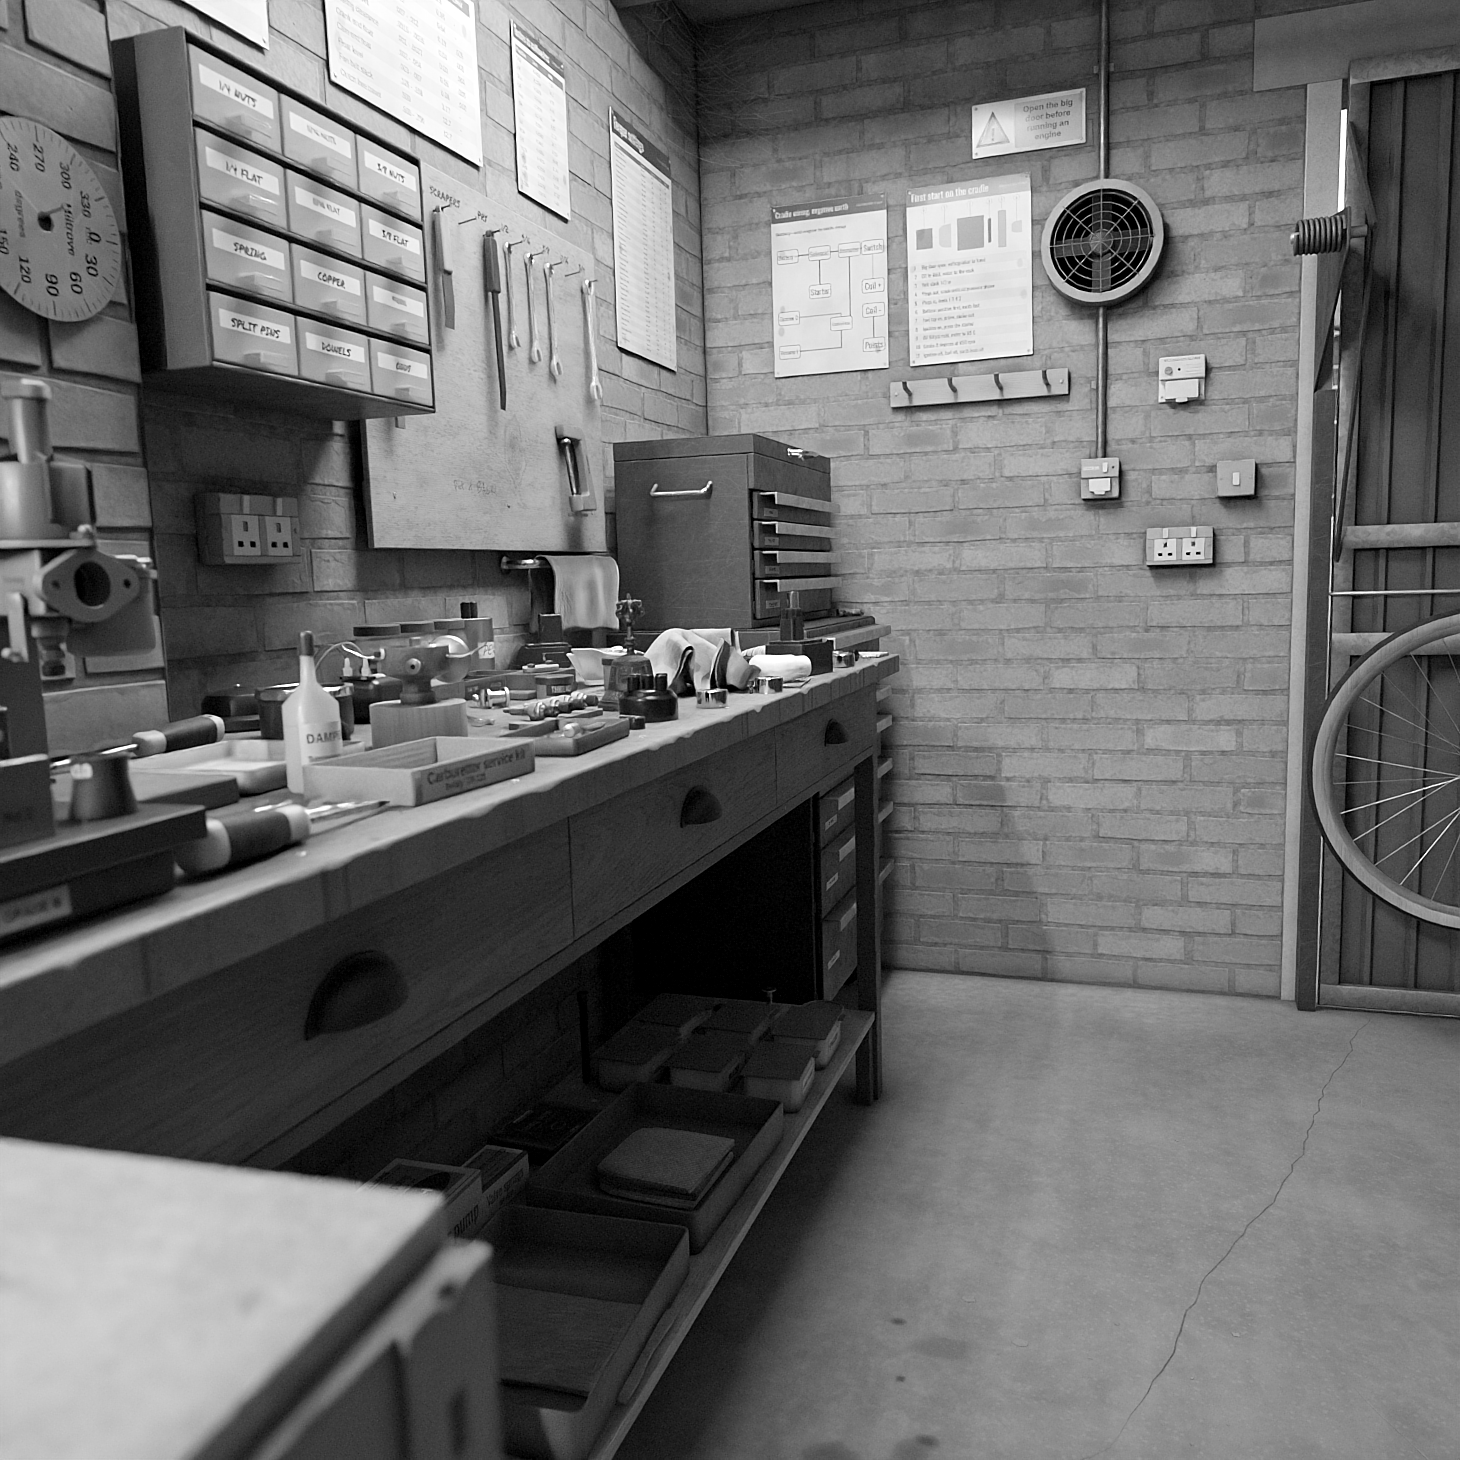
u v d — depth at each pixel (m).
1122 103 2.806
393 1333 0.267
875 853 2.400
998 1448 1.478
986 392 2.970
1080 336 2.901
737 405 3.199
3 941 0.568
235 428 1.566
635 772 1.163
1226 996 2.986
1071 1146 2.240
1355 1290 1.774
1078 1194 2.069
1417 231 2.638
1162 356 2.848
